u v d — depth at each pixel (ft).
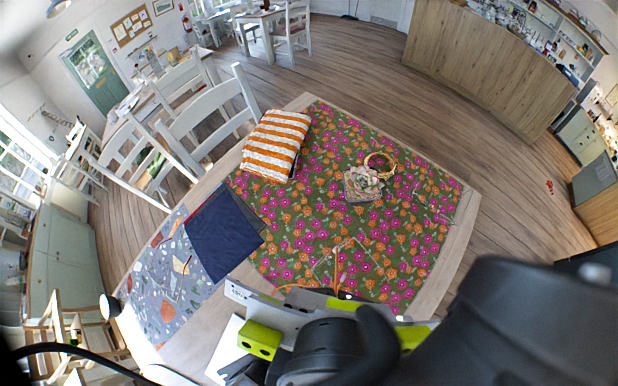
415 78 6.800
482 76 5.180
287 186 1.410
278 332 0.271
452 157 4.555
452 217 1.248
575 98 3.712
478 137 5.047
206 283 0.900
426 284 0.968
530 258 2.523
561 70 2.275
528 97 4.014
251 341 0.214
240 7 6.898
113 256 2.042
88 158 2.314
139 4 3.534
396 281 1.002
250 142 1.477
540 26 3.548
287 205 1.321
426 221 1.245
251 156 1.415
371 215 1.287
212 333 0.659
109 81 4.434
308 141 1.665
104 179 3.555
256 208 1.294
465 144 4.841
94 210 2.608
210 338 0.625
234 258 1.048
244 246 1.107
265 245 1.138
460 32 4.644
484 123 5.490
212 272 0.954
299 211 1.298
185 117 1.467
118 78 5.029
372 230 1.223
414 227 1.223
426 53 6.325
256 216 1.252
